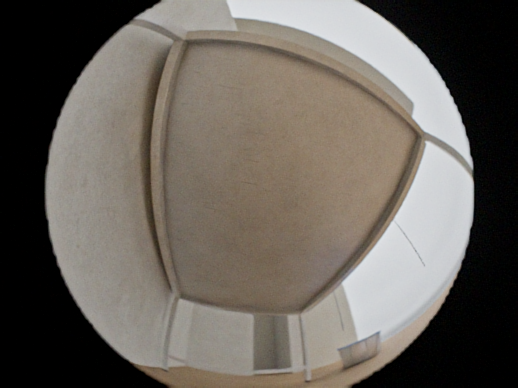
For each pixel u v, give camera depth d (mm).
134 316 429
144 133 491
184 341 1414
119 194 414
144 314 543
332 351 1744
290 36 1570
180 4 173
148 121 489
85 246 224
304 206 659
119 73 214
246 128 515
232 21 741
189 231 724
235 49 379
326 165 576
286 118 499
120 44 123
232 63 405
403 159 549
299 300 1096
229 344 1821
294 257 812
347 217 694
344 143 534
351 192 631
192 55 376
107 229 351
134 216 535
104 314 203
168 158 555
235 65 409
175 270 898
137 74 297
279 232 724
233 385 493
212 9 393
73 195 181
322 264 857
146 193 620
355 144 533
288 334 2194
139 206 571
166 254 759
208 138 527
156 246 791
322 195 636
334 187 619
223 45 368
